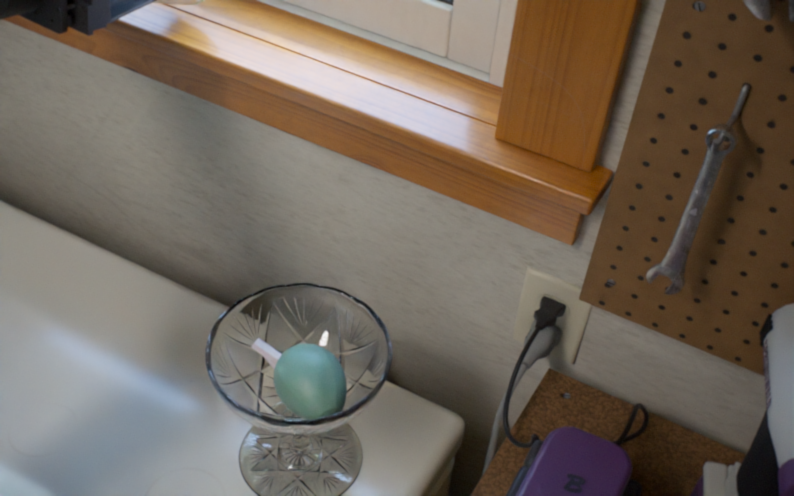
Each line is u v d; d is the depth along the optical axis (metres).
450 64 0.978
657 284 0.911
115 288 1.174
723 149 0.744
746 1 0.653
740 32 0.721
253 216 1.184
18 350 1.105
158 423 1.048
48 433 1.032
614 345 1.025
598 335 1.027
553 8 0.790
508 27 0.912
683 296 0.905
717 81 0.754
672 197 0.841
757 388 0.966
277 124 1.037
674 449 1.000
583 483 0.835
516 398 1.160
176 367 1.100
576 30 0.792
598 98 0.822
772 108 0.746
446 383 1.208
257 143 1.096
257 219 1.184
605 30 0.780
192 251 1.295
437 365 1.193
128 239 1.352
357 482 1.012
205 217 1.233
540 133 0.874
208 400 1.072
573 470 0.843
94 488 0.992
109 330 1.131
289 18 1.019
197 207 1.227
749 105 0.753
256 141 1.095
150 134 1.180
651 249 0.888
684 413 1.038
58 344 1.113
